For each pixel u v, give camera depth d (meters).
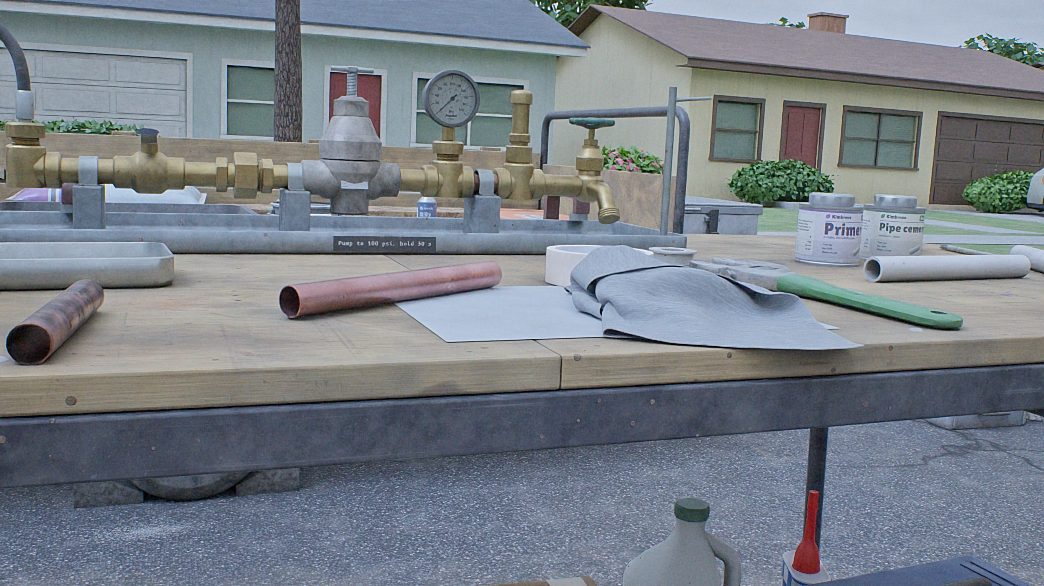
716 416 0.589
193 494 2.483
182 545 2.225
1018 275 1.053
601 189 1.127
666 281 0.680
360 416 0.506
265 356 0.510
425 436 0.521
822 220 1.078
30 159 0.933
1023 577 2.255
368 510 2.499
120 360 0.485
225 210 2.858
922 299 0.850
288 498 2.554
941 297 0.869
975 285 0.972
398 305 0.685
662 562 1.203
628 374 0.566
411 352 0.537
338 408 0.501
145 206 2.772
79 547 2.181
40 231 0.868
